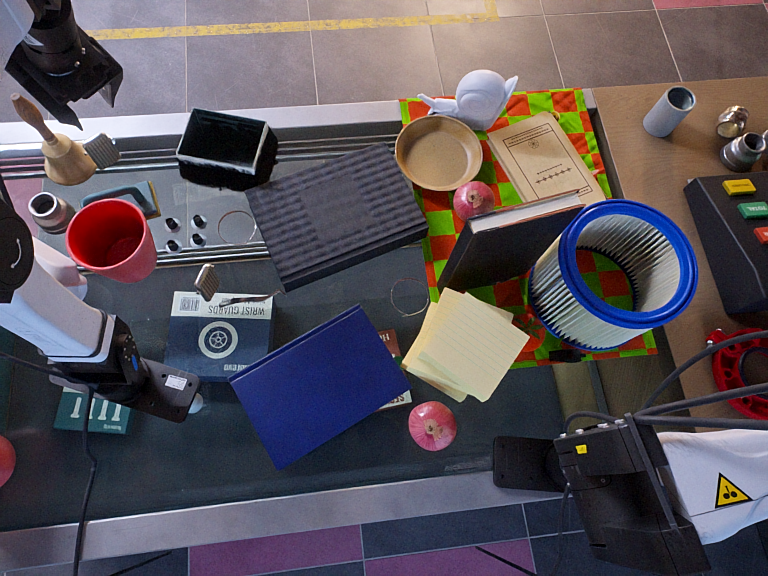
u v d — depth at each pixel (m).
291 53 2.157
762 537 1.645
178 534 0.706
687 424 0.320
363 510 0.727
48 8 0.497
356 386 0.755
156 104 2.044
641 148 0.946
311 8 2.239
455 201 0.855
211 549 1.556
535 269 0.841
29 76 0.612
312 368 0.760
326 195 0.835
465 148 0.919
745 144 0.902
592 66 2.218
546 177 0.887
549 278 0.779
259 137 0.882
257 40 2.169
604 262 0.868
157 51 2.124
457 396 0.760
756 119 0.980
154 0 2.207
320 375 0.757
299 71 2.130
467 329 0.698
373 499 0.732
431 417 0.721
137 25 2.161
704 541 0.324
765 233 0.811
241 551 1.558
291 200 0.829
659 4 2.349
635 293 0.846
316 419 0.737
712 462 0.329
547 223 0.664
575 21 2.293
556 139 0.913
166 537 0.704
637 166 0.933
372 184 0.845
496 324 0.702
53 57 0.566
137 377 0.723
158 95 2.057
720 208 0.848
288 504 0.725
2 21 0.435
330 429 0.734
